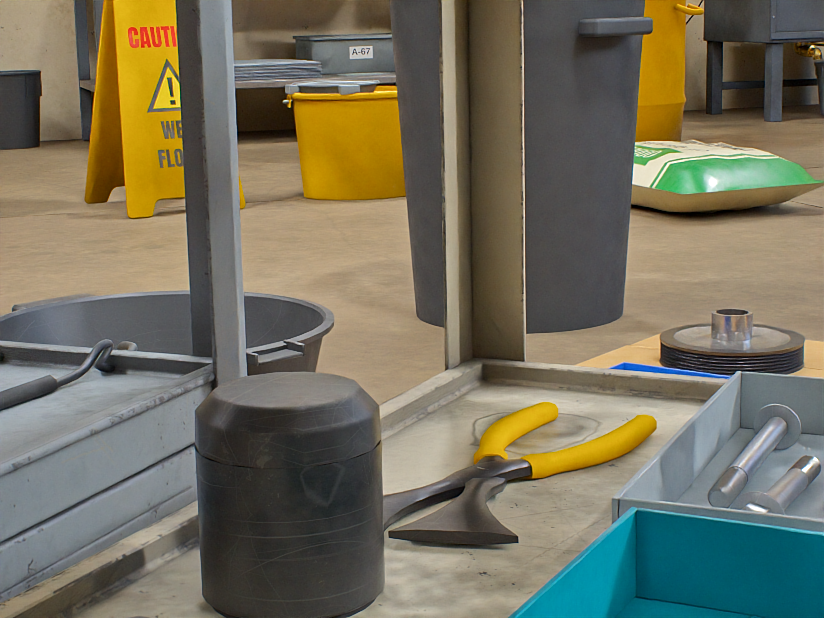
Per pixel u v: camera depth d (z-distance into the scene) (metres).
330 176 3.922
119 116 3.913
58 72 5.871
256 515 0.605
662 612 0.615
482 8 0.975
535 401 0.951
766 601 0.605
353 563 0.619
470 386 0.988
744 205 3.496
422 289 2.413
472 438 0.874
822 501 0.744
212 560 0.623
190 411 0.975
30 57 5.830
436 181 2.326
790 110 6.585
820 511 0.730
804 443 0.840
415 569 0.675
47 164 5.002
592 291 2.346
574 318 2.339
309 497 0.604
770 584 0.603
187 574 0.675
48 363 1.074
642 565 0.627
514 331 1.005
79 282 2.844
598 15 2.240
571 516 0.740
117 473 0.903
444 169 0.965
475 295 1.013
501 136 0.985
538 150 2.258
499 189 0.992
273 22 6.094
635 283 2.713
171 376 1.034
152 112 3.720
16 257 3.146
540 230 2.289
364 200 3.924
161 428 0.944
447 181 0.970
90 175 3.943
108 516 0.897
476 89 0.986
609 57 2.270
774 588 0.603
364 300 2.614
